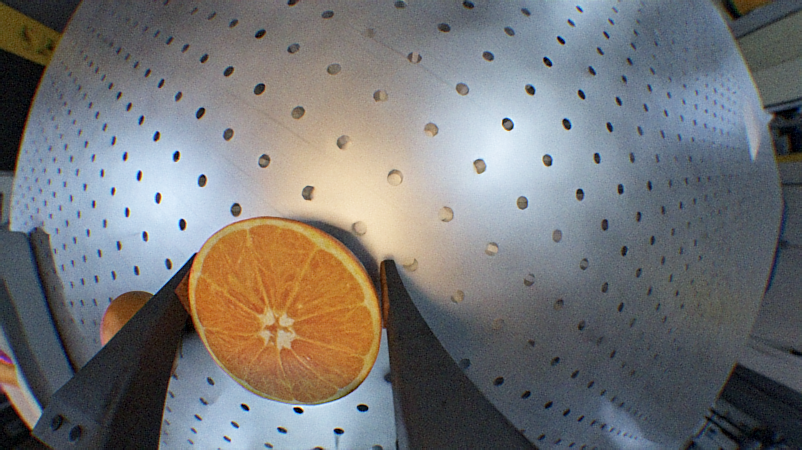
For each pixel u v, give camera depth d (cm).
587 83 10.5
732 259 13.3
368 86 10.2
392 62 10.1
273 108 10.1
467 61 10.3
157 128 9.7
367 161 10.6
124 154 9.7
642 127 10.9
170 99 9.6
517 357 11.9
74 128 8.6
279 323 8.0
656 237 11.8
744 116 11.4
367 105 10.3
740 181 12.3
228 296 7.7
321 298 8.0
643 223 11.6
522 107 10.6
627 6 9.7
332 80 10.1
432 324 11.5
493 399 12.2
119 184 9.8
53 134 8.2
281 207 10.6
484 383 12.0
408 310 7.8
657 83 10.6
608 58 10.4
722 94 10.9
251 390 8.2
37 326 7.6
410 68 10.2
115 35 8.0
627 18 9.9
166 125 9.8
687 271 12.4
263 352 8.0
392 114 10.4
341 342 8.2
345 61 10.0
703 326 13.7
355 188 10.7
